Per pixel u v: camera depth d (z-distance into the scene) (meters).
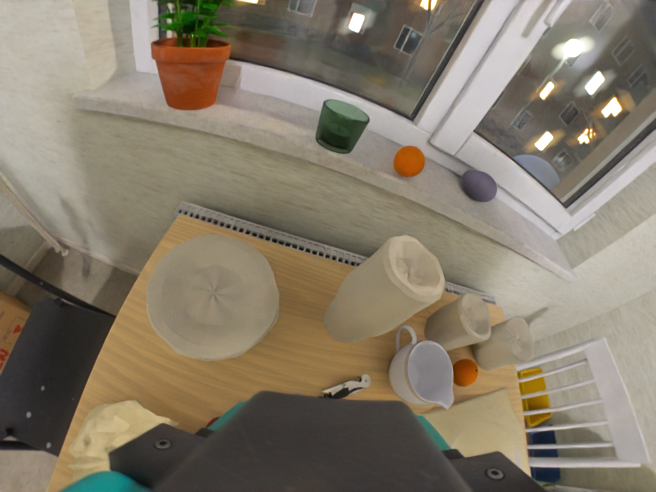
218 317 0.225
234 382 0.235
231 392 0.226
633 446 0.191
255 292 0.251
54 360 0.285
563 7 0.121
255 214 0.459
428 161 0.420
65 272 0.707
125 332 0.215
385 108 0.386
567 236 0.493
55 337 0.311
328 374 0.278
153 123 0.298
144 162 0.367
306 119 0.347
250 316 0.230
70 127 0.288
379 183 0.328
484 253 0.462
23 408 0.195
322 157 0.306
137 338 0.218
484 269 0.511
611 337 0.611
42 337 0.293
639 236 0.302
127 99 0.242
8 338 0.346
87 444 0.096
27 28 0.124
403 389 0.242
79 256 0.780
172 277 0.222
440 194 0.343
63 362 0.294
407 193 0.334
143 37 0.256
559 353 0.482
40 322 0.306
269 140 0.291
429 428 0.061
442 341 0.327
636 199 0.288
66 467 0.097
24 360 0.244
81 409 0.140
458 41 0.260
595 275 0.461
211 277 0.250
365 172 0.316
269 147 0.300
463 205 0.355
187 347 0.185
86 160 0.362
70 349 0.318
